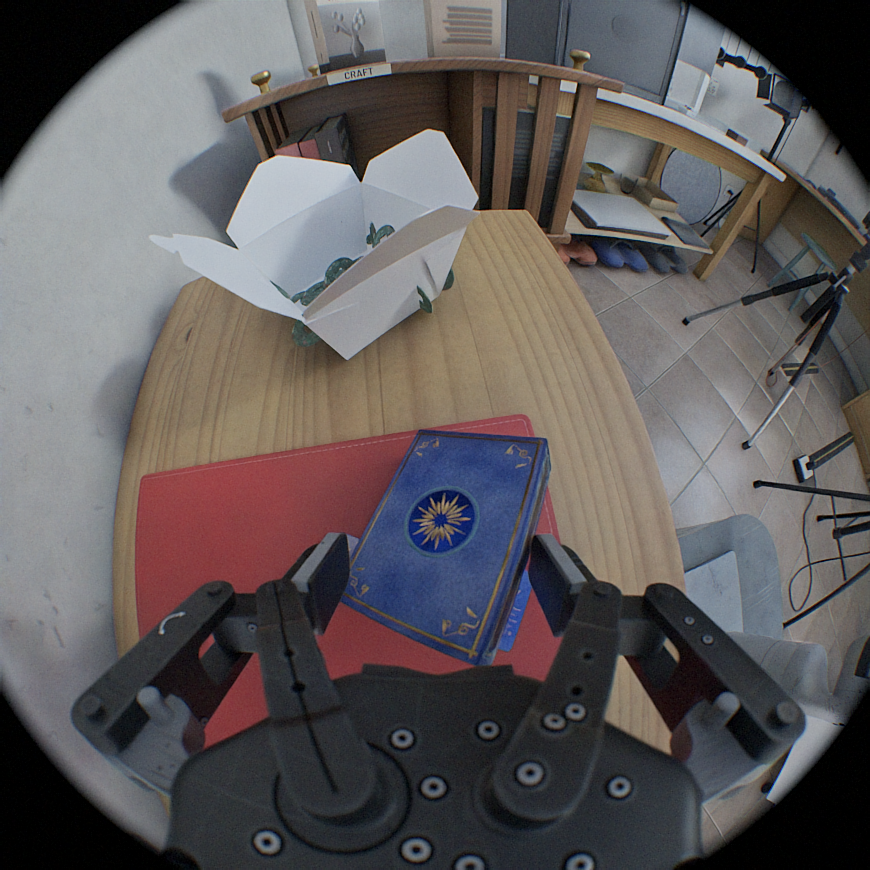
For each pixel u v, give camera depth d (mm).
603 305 939
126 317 199
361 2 142
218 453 186
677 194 1068
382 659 132
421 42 533
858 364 699
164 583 147
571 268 1019
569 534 156
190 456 187
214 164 296
